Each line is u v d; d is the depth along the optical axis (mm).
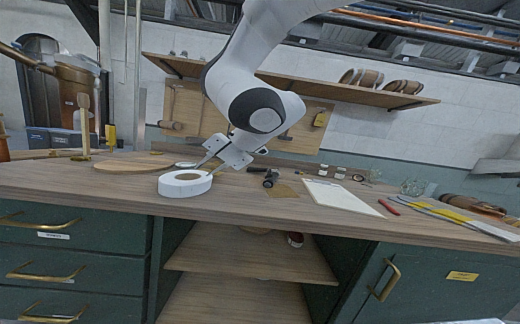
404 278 378
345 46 917
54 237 339
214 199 349
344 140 960
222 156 309
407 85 722
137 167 474
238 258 475
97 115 2999
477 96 895
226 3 775
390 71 854
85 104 553
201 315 489
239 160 307
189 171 444
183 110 881
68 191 293
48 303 398
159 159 633
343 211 385
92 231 337
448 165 1012
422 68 850
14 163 396
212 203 327
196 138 859
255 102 144
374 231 318
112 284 382
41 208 320
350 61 839
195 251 478
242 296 566
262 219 308
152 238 373
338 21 791
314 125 857
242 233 602
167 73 836
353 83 732
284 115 193
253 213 309
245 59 187
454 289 390
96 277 375
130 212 301
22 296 390
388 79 865
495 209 804
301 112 224
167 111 882
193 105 874
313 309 524
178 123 843
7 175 323
